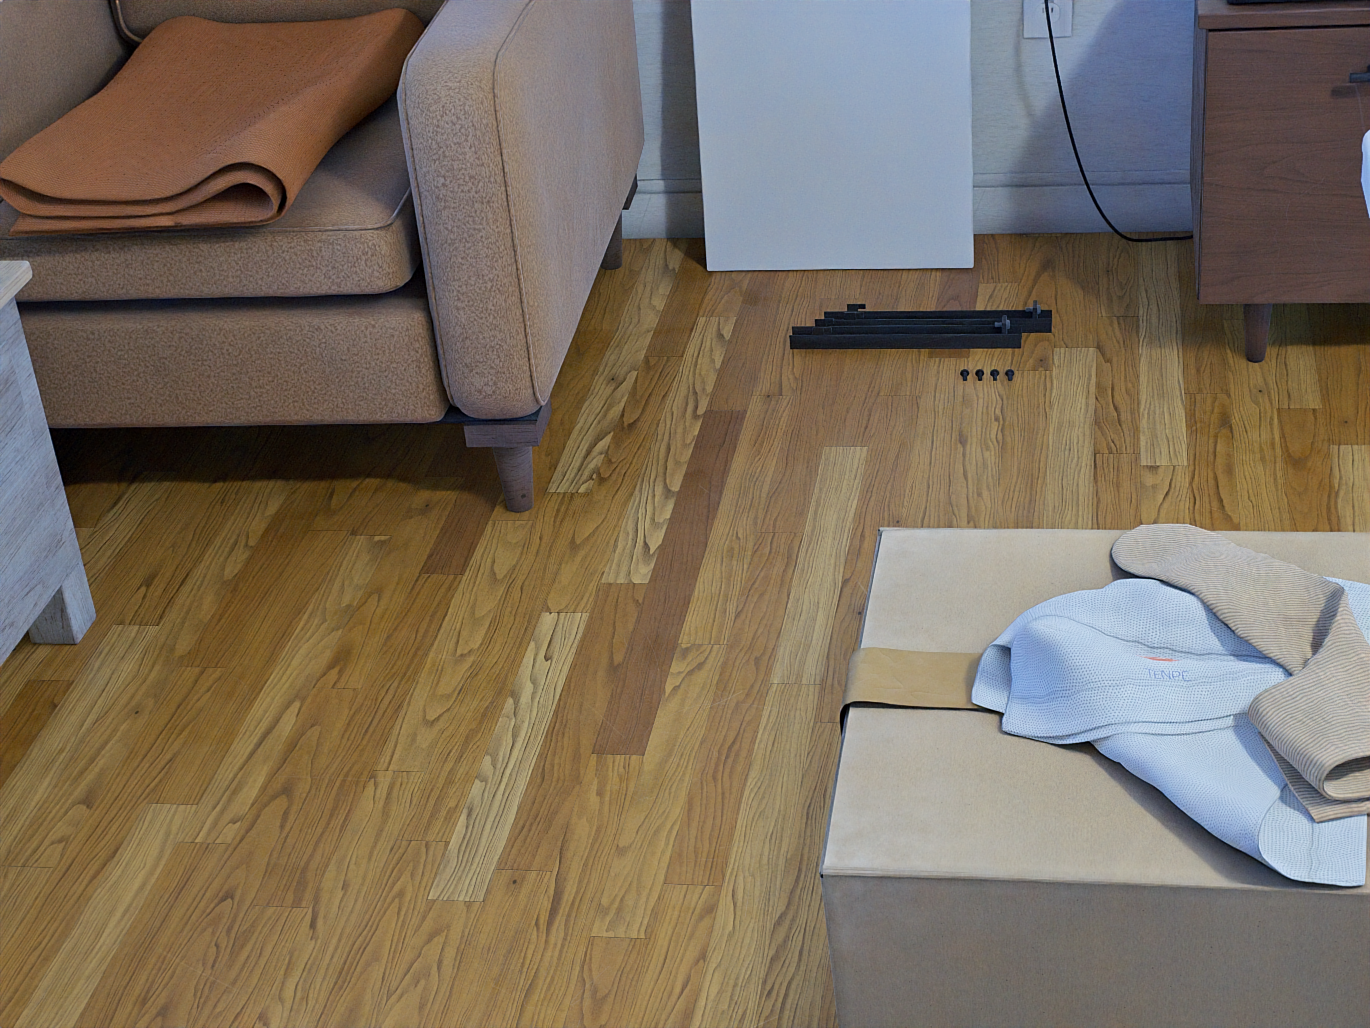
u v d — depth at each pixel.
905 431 2.953
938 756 1.099
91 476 3.039
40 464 2.576
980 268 3.367
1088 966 1.036
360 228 2.636
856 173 3.340
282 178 2.580
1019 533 1.270
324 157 2.770
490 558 2.765
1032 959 1.040
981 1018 1.065
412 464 2.991
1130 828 1.039
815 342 3.176
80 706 2.562
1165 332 3.134
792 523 2.776
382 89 2.883
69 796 2.415
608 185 3.101
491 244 2.609
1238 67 2.776
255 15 3.131
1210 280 2.922
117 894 2.265
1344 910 0.996
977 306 3.257
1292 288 2.909
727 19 3.285
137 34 3.192
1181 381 3.006
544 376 2.724
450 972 2.122
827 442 2.946
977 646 1.179
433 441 3.042
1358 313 3.133
